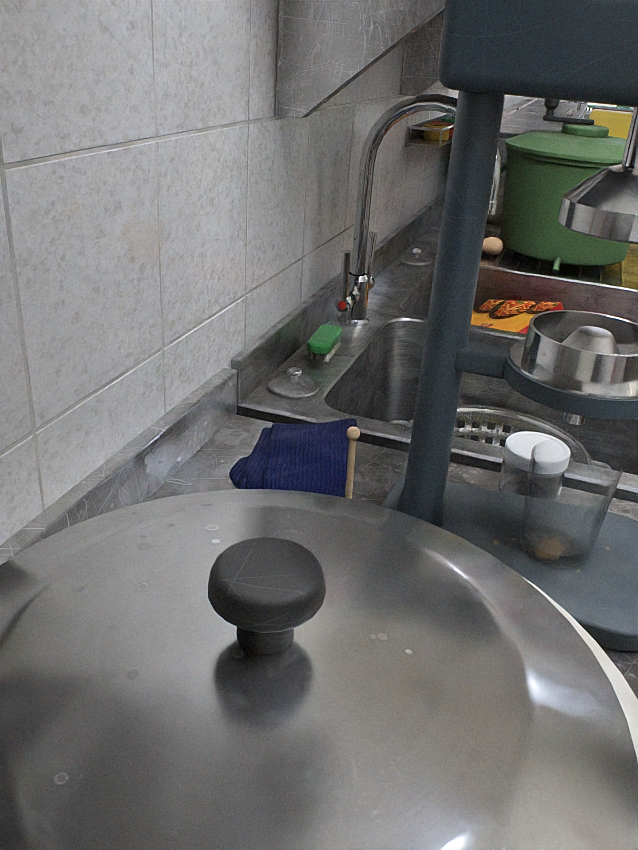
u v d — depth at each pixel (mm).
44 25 510
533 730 262
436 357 623
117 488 692
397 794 233
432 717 260
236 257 887
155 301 731
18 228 529
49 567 328
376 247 1463
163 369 776
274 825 221
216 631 284
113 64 590
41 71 517
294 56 872
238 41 778
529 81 499
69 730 246
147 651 276
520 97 3505
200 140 747
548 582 638
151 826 219
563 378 563
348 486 702
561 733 267
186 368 824
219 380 872
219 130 781
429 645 290
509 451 768
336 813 226
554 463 748
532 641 307
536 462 748
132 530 350
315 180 1088
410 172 1656
